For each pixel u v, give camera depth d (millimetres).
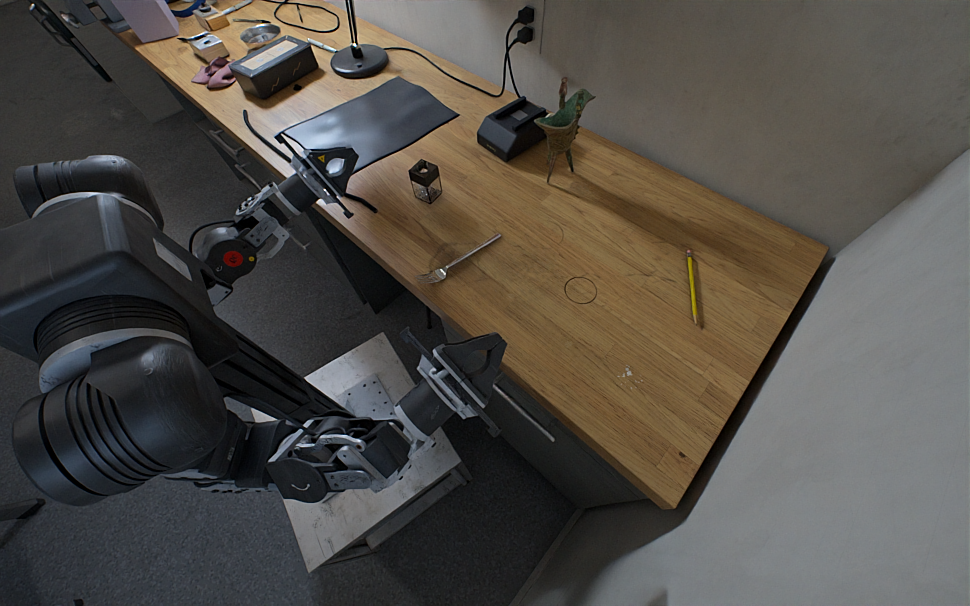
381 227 770
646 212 774
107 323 304
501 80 1035
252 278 1820
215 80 1044
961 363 274
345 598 1169
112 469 267
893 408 303
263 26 1184
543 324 644
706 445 537
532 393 608
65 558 1242
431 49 1149
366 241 752
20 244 313
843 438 332
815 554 270
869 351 391
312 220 1159
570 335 632
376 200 811
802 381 480
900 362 335
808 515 304
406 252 734
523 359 612
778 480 375
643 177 828
